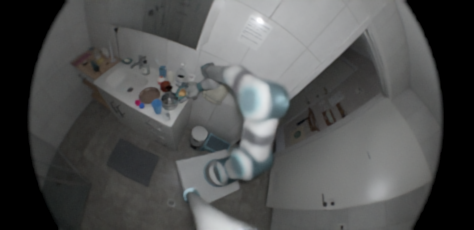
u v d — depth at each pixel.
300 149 1.431
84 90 0.647
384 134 0.432
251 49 0.609
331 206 0.634
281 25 0.448
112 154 0.819
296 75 0.677
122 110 0.680
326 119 1.269
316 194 0.862
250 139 0.266
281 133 2.221
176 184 1.101
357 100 0.888
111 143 0.871
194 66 0.769
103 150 0.766
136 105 0.581
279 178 1.520
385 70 0.317
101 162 0.691
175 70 0.815
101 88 0.458
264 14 0.420
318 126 1.384
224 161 0.422
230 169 0.368
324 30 0.382
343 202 0.552
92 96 0.783
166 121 0.652
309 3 0.298
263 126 0.239
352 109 0.941
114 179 0.713
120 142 0.945
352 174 0.614
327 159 0.961
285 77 0.713
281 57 0.606
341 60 1.223
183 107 0.777
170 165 1.185
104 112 0.944
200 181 0.522
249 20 0.463
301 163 1.294
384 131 0.438
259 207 1.377
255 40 0.555
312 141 1.329
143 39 0.571
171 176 1.122
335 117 1.175
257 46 0.584
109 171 0.715
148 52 0.673
